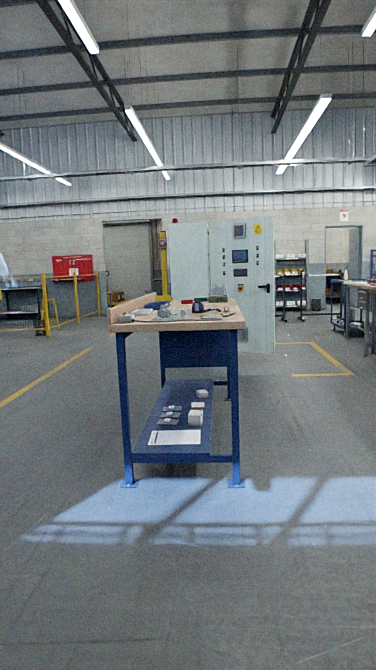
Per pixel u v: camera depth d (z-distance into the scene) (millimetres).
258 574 1587
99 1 5722
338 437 2836
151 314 2583
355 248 11024
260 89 8963
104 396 3992
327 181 10436
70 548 1779
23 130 10718
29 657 1250
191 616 1399
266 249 4504
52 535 1873
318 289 10862
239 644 1280
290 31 6602
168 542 1803
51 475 2448
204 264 4933
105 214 10918
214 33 6681
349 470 2372
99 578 1594
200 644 1286
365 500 2058
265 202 10588
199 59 7549
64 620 1394
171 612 1419
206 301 3432
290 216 10626
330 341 6378
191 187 10674
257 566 1631
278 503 2072
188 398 3220
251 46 7136
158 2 5812
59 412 3571
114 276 16657
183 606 1444
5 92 8390
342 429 2971
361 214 10504
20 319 11292
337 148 10298
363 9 6077
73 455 2713
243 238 4634
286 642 1279
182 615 1404
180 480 2343
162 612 1420
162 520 1968
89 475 2436
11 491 2273
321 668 1182
